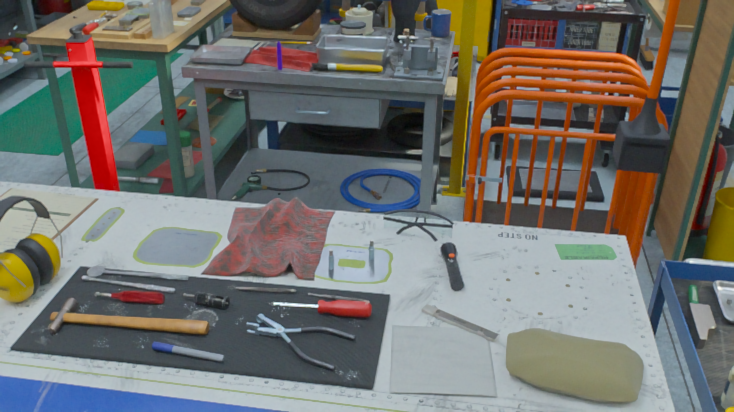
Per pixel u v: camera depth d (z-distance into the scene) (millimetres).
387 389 1159
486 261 1481
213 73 2629
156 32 2724
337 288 1395
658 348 2533
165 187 3041
